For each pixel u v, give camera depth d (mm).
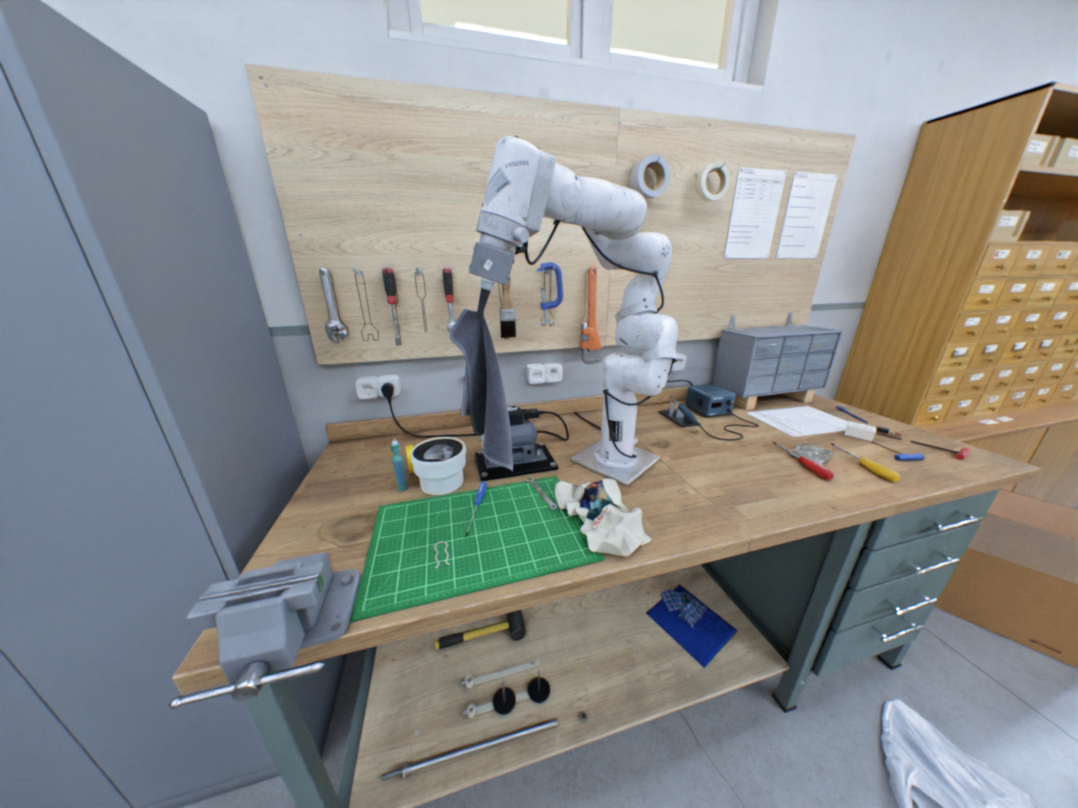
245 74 835
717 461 1001
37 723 770
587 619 1290
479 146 980
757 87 1156
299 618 512
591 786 1004
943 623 1455
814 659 1089
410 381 1188
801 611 1122
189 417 676
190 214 736
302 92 847
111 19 754
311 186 913
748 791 992
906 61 1261
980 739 1097
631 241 802
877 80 1257
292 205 916
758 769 1035
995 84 1392
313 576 485
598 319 1255
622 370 863
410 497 854
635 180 1071
